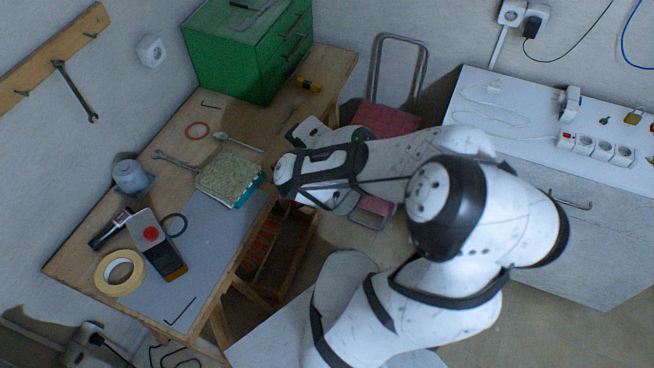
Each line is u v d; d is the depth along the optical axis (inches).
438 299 18.33
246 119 57.62
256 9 54.40
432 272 19.23
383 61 66.65
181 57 56.92
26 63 36.49
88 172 48.07
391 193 24.81
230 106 59.05
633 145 51.81
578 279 66.96
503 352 70.10
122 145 51.82
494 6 53.01
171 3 51.81
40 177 42.31
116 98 48.47
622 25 48.70
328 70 63.30
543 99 56.41
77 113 44.07
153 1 48.95
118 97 48.71
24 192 41.14
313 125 36.06
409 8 57.85
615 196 50.73
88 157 47.37
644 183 48.53
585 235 58.28
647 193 48.01
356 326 22.77
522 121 54.12
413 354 38.90
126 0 45.27
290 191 30.34
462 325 18.39
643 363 68.89
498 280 18.68
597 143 49.90
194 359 69.36
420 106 70.87
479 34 56.74
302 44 63.10
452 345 70.80
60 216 46.27
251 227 48.06
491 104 55.65
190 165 52.78
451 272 18.57
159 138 55.73
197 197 50.29
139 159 53.72
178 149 54.64
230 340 56.67
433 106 69.74
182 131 56.42
